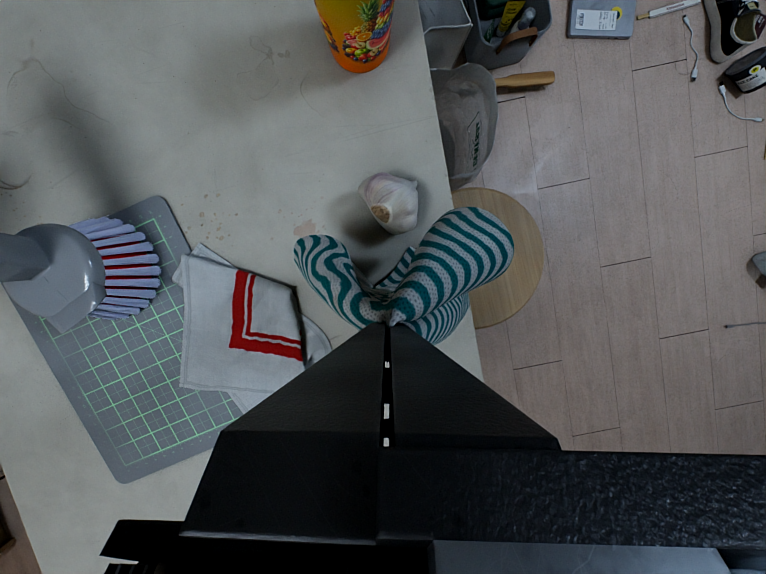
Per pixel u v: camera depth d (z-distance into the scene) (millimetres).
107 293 296
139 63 319
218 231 340
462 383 52
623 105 1004
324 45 318
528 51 933
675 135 1015
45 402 362
